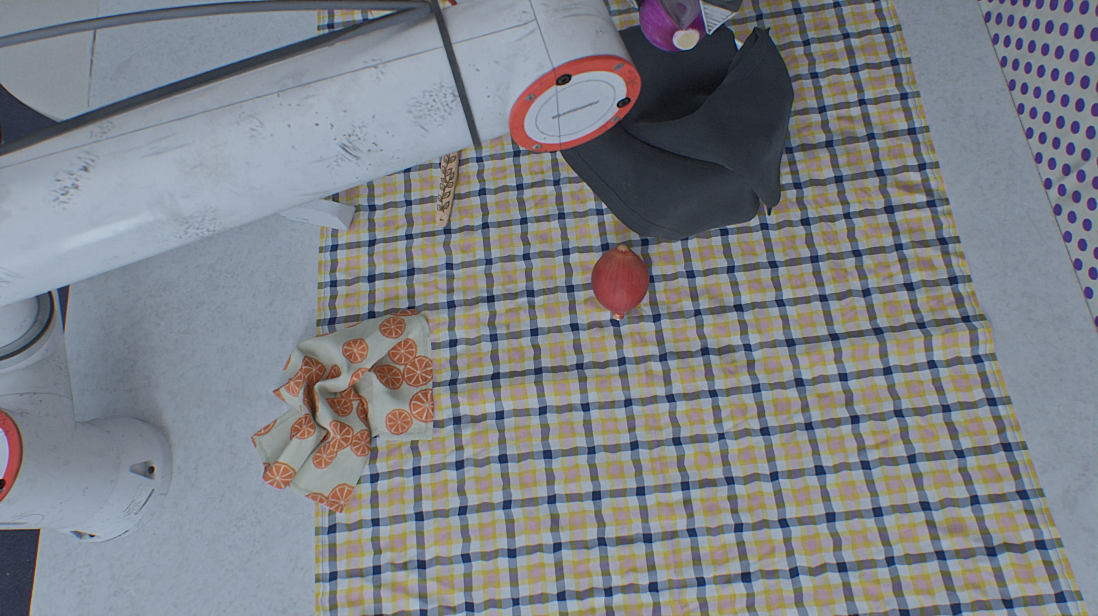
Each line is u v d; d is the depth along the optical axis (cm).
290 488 85.0
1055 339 82.0
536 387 84.9
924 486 78.4
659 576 78.1
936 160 89.9
